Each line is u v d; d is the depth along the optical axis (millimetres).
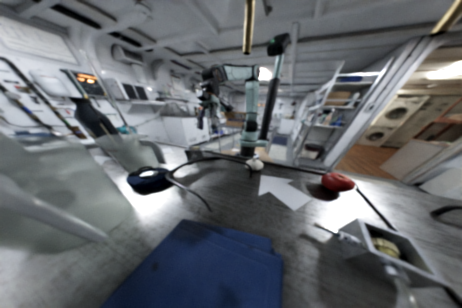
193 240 149
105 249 139
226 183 279
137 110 1846
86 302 101
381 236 141
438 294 118
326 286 119
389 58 1149
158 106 1955
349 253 138
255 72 446
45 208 76
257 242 152
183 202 215
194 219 183
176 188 251
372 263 122
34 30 997
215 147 2705
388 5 675
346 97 1425
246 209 208
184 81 2420
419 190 1477
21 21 942
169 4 782
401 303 111
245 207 212
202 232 159
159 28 1026
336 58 1343
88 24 984
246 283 114
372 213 216
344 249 148
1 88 922
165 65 1896
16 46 955
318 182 307
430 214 215
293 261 138
